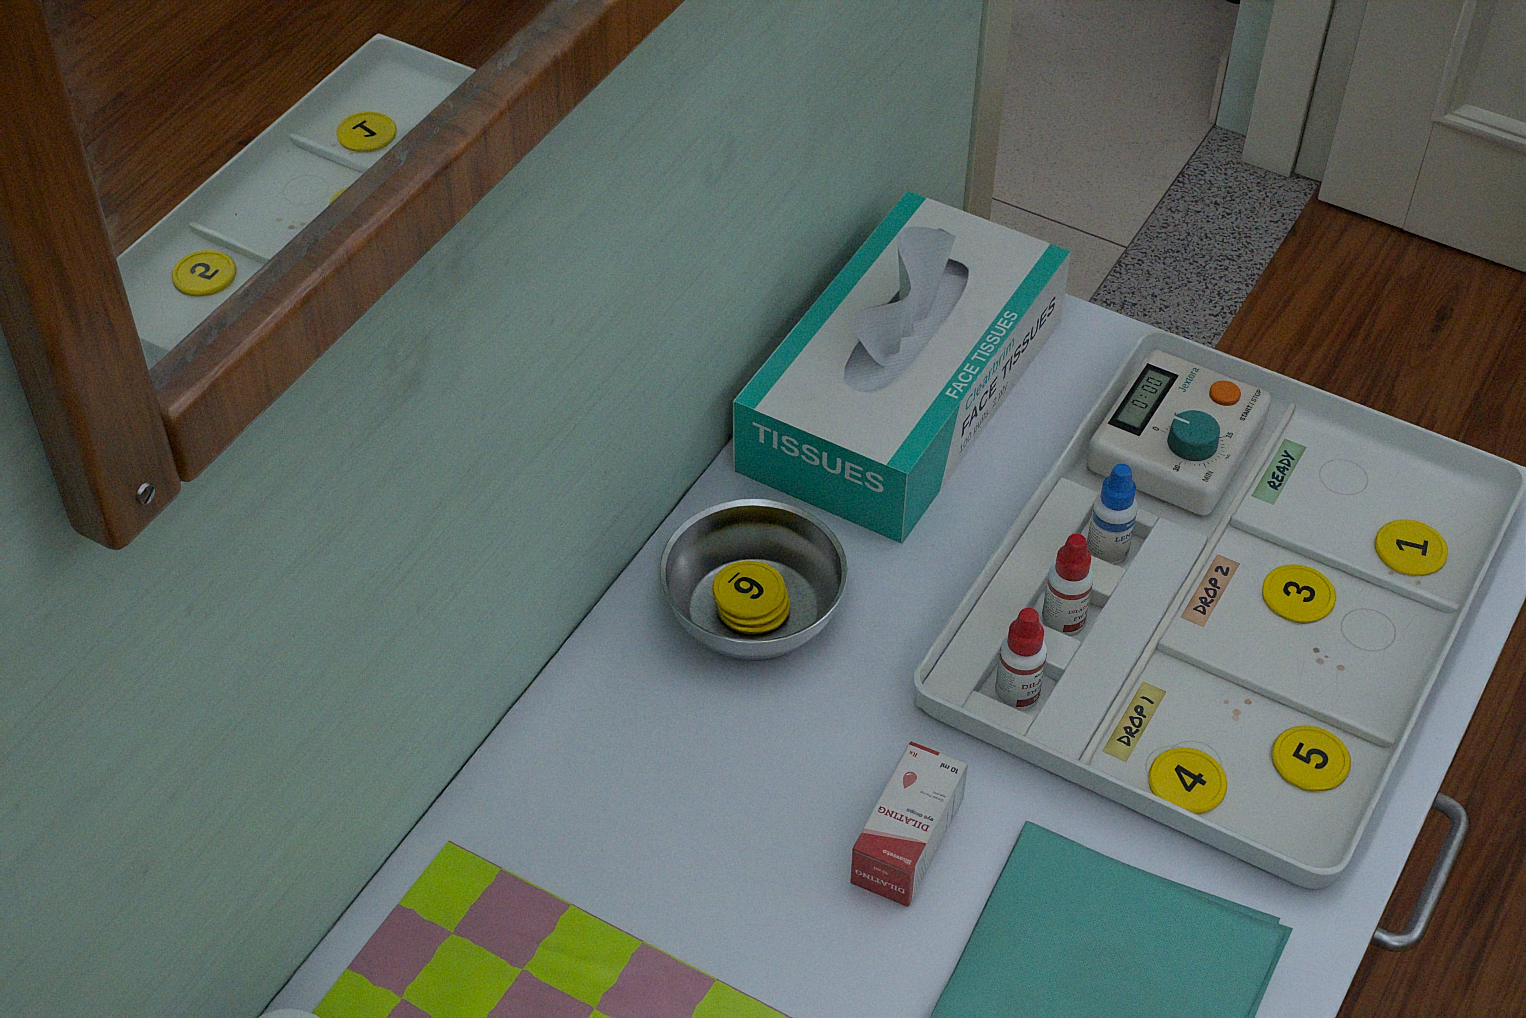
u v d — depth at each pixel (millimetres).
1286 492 1192
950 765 1041
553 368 998
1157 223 2558
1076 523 1161
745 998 991
